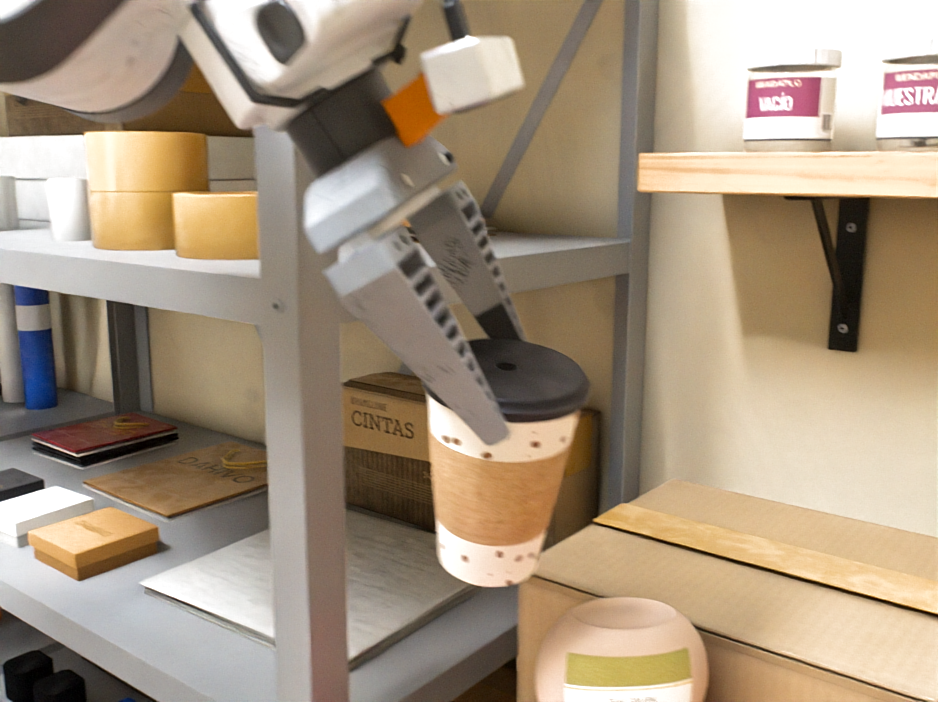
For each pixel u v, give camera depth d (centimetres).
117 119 51.4
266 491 113.7
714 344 88.5
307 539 59.4
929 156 60.1
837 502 83.5
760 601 59.3
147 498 108.7
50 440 125.4
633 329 90.6
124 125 103.9
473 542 46.5
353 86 41.1
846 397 81.6
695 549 67.2
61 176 111.4
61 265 73.4
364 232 38.5
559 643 52.4
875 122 76.8
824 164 64.2
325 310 58.2
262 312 58.6
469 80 37.5
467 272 49.3
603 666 51.2
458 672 75.0
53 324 165.3
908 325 77.6
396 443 102.8
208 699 69.8
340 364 59.8
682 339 90.5
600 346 96.3
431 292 39.5
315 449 59.0
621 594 60.2
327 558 61.1
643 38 85.1
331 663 62.6
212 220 69.3
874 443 80.7
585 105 93.1
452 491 45.8
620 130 90.8
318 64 39.0
